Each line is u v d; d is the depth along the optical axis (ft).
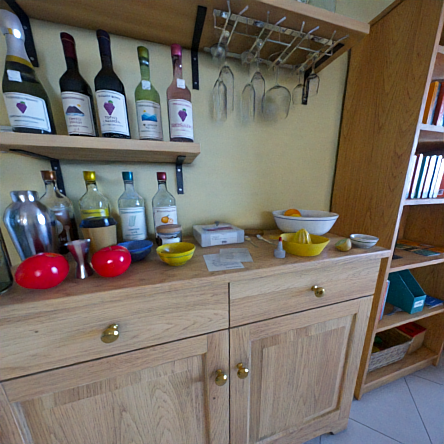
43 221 1.361
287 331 1.878
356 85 2.602
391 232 2.332
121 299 1.240
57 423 1.368
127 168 2.205
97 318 1.277
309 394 2.190
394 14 2.129
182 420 1.711
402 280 3.073
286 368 1.967
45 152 1.615
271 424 2.109
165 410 1.629
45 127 1.603
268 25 1.802
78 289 1.227
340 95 2.796
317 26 1.716
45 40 1.770
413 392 3.081
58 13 1.667
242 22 1.766
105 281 1.331
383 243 2.431
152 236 2.465
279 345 1.858
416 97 2.004
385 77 2.262
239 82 2.348
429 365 3.541
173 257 1.479
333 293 1.910
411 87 2.037
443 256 2.867
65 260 1.292
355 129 2.664
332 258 1.725
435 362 3.509
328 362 2.157
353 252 1.866
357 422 2.696
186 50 2.111
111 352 1.361
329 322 2.030
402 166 2.170
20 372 1.212
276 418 2.111
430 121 2.365
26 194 1.316
